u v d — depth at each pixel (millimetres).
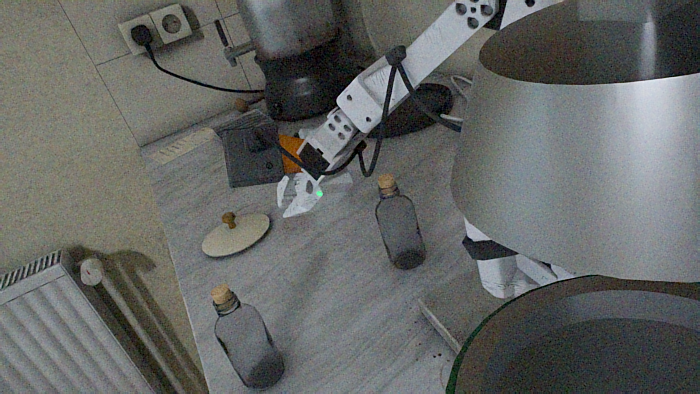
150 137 1181
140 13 1087
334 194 426
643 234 76
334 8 1265
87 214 1180
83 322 1141
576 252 82
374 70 349
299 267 568
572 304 188
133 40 1059
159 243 1278
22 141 1075
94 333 1162
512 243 91
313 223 644
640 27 83
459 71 945
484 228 98
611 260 79
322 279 537
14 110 1050
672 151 72
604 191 77
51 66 1051
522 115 85
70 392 1181
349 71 1014
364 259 545
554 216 84
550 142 82
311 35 947
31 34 1018
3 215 1108
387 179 469
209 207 779
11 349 1091
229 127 1101
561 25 97
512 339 184
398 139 790
